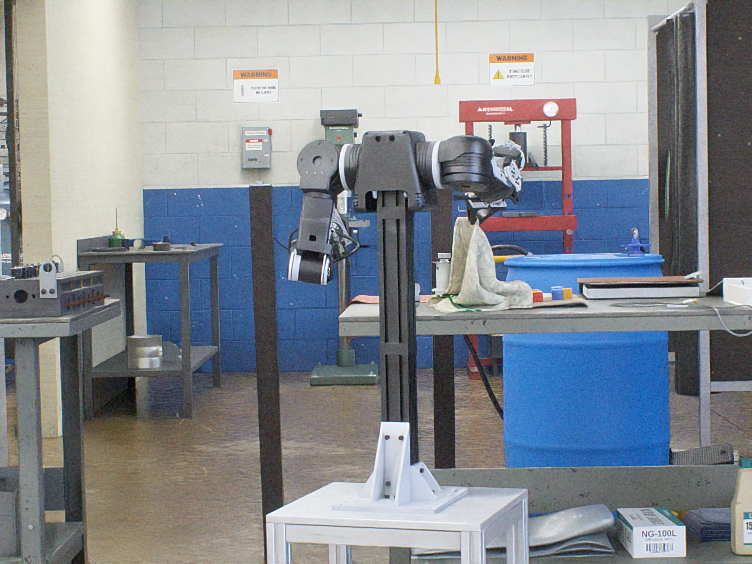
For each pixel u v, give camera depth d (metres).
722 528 4.182
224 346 11.007
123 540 5.562
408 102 10.910
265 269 4.701
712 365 6.835
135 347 8.822
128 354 8.867
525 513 3.632
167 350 9.156
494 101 10.419
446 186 3.451
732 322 3.779
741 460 4.010
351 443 7.678
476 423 8.269
